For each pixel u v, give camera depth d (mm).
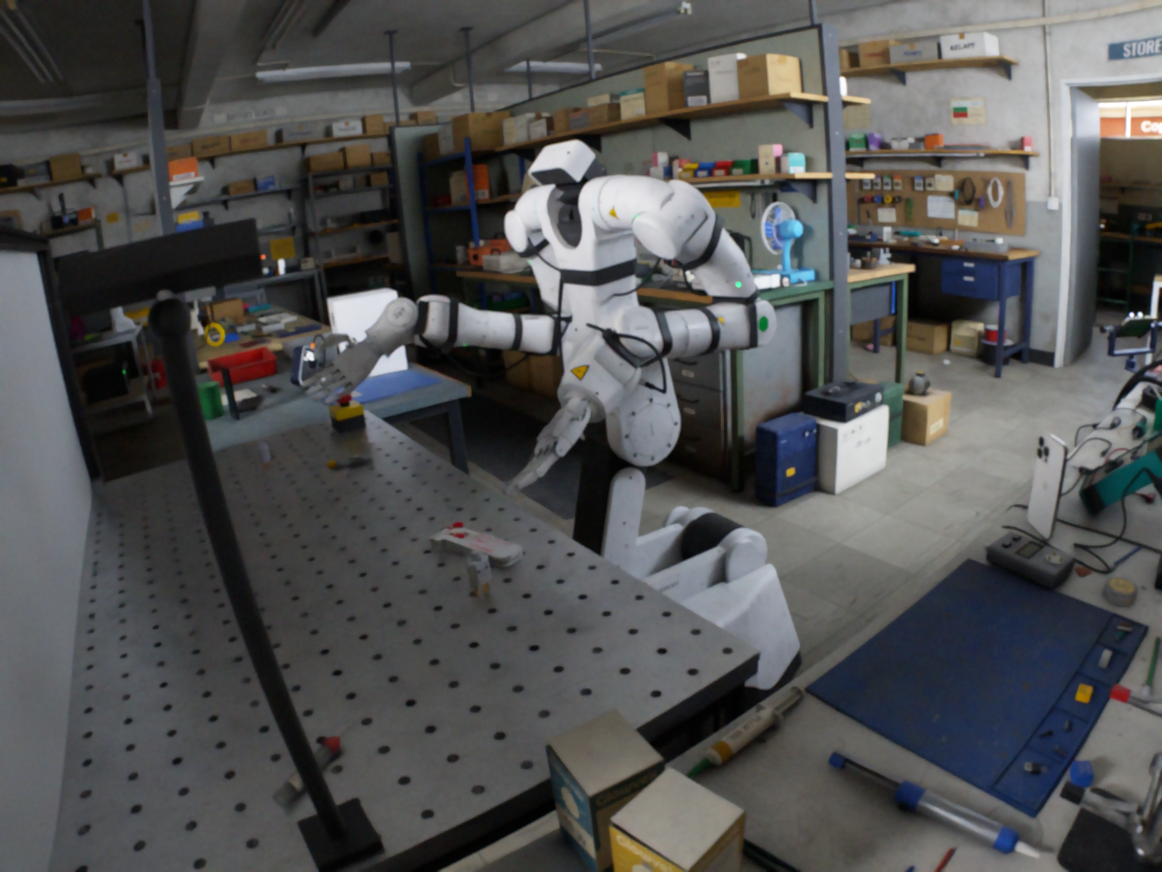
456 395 1975
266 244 6803
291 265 6924
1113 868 386
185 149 5809
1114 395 3723
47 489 869
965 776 512
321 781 473
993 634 693
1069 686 586
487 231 5524
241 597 410
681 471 3209
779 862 462
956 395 3953
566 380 1006
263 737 620
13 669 515
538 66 6817
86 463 1299
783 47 2793
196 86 4369
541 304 5029
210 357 2682
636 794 456
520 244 1472
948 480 2850
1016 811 464
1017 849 420
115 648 757
